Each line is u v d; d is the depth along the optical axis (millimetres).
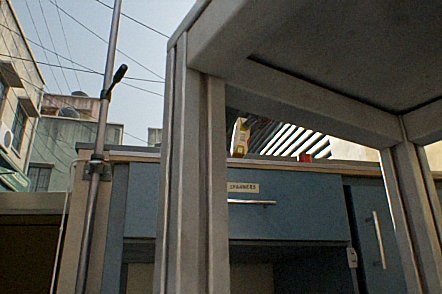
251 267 1253
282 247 822
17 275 1430
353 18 288
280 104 341
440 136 417
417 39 313
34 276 1431
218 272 235
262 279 1244
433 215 407
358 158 1753
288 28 298
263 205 792
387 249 823
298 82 359
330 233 802
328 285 887
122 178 770
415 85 383
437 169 1274
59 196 1557
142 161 774
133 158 772
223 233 248
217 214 251
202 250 243
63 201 1549
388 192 436
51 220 1524
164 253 246
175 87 289
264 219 783
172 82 302
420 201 400
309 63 344
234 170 815
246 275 1238
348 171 873
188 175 250
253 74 327
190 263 227
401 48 325
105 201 1249
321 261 930
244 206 785
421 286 384
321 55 333
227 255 244
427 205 403
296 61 341
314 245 804
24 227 1507
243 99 332
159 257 249
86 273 1086
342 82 376
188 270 225
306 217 806
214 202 253
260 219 781
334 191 847
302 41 314
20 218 1522
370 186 882
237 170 816
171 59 312
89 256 1111
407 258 399
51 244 1484
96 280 1144
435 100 414
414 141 430
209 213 249
